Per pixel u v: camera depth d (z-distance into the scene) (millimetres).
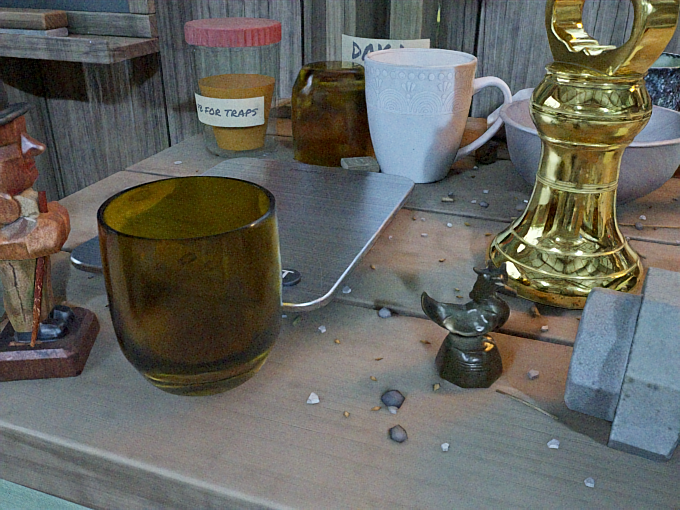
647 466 258
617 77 326
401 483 250
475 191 540
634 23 306
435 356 326
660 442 233
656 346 229
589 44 356
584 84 332
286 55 917
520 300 377
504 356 326
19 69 1054
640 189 470
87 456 267
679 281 248
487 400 295
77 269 411
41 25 833
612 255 366
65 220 299
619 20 757
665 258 427
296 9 885
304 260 382
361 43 618
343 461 260
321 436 273
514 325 352
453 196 529
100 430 276
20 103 285
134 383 306
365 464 259
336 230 421
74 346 308
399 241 450
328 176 517
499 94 838
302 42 906
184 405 291
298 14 887
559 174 360
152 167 594
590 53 339
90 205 509
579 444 269
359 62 627
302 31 900
